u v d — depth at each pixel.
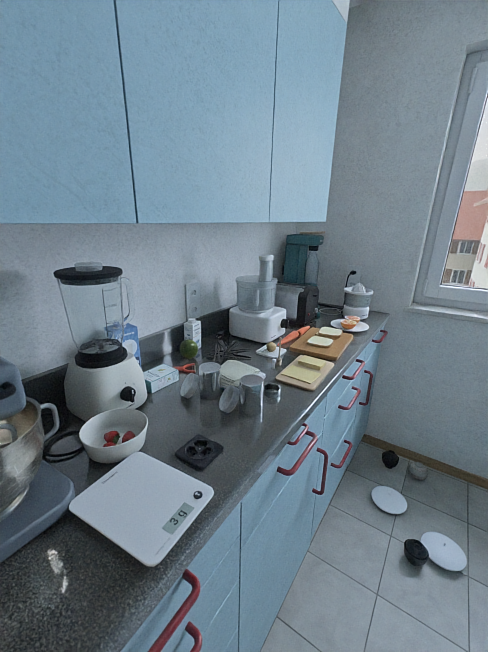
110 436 0.752
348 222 1.871
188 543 0.546
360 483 1.852
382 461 1.979
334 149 1.809
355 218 1.844
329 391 1.162
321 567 1.412
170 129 0.681
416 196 1.655
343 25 1.252
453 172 1.612
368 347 1.626
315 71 1.145
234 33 0.782
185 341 1.217
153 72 0.624
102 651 0.416
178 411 0.907
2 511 0.553
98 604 0.464
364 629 1.213
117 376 0.844
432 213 1.719
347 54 1.662
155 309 1.206
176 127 0.693
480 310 1.718
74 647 0.420
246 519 0.759
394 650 1.161
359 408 1.767
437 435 1.919
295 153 1.145
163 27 0.625
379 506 1.666
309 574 1.384
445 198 1.657
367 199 1.783
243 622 0.880
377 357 1.936
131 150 0.617
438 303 1.816
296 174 1.183
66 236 0.888
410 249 1.733
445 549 1.440
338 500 1.739
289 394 1.002
